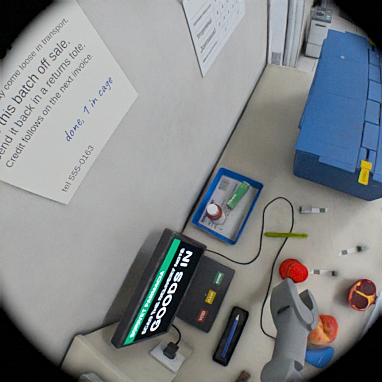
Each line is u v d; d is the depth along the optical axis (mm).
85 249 351
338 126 484
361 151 447
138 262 550
